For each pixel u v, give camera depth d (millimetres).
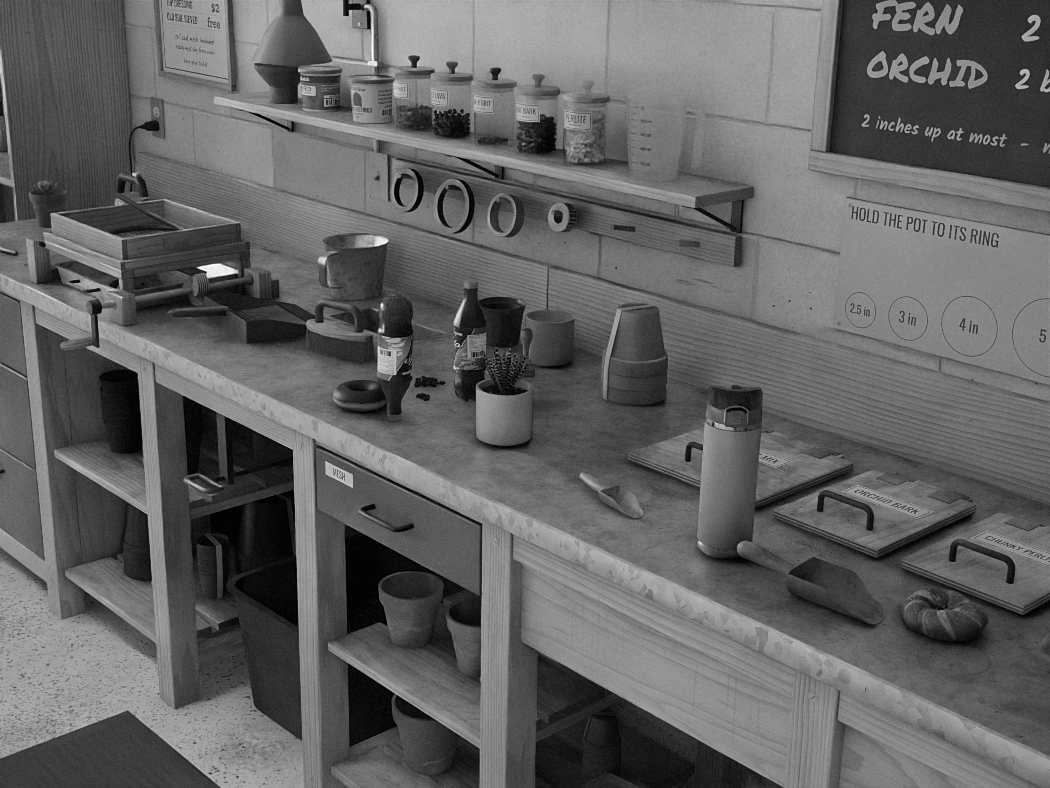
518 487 2346
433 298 3407
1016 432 2340
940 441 2449
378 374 2596
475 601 2770
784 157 2600
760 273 2694
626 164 2851
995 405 2358
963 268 2365
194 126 4106
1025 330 2306
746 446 2039
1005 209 2302
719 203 2606
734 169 2690
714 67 2677
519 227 3082
